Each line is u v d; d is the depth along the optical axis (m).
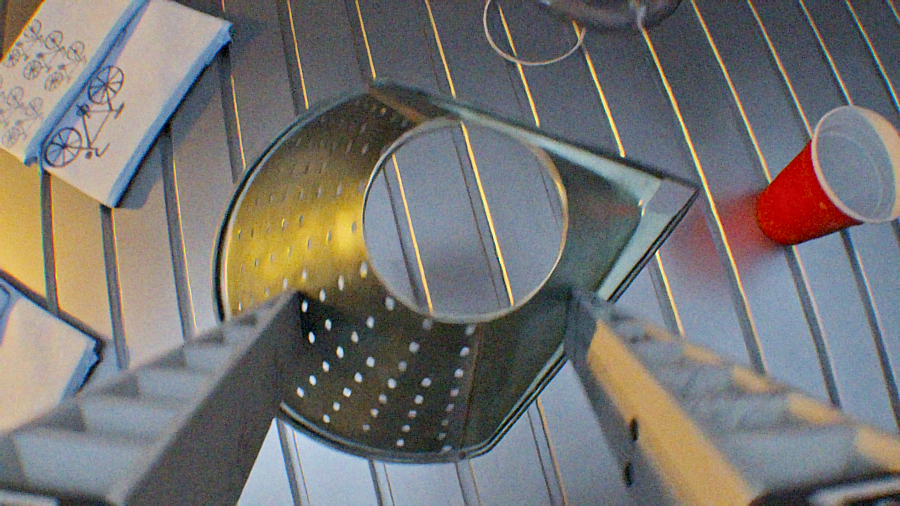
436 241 0.440
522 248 0.438
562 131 0.461
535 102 0.467
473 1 0.490
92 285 0.433
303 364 0.189
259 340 0.136
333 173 0.171
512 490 0.398
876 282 0.430
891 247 0.437
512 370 0.177
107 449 0.084
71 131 0.456
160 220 0.445
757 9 0.491
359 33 0.496
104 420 0.098
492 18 0.499
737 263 0.435
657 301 0.428
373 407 0.188
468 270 0.435
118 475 0.085
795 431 0.086
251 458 0.126
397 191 0.462
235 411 0.117
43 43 0.470
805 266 0.434
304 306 0.429
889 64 0.480
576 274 0.173
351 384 0.183
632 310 0.427
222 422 0.109
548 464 0.413
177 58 0.465
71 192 0.451
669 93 0.470
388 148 0.157
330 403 0.195
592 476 0.399
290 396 0.204
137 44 0.474
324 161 0.180
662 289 0.440
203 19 0.475
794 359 0.417
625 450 0.122
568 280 0.169
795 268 0.441
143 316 0.427
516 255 0.437
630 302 0.428
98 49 0.466
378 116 0.182
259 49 0.480
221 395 0.109
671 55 0.478
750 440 0.085
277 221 0.190
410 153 0.457
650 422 0.108
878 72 0.484
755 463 0.086
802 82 0.473
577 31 0.483
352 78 0.473
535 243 0.439
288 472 0.402
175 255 0.442
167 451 0.084
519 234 0.441
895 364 0.414
